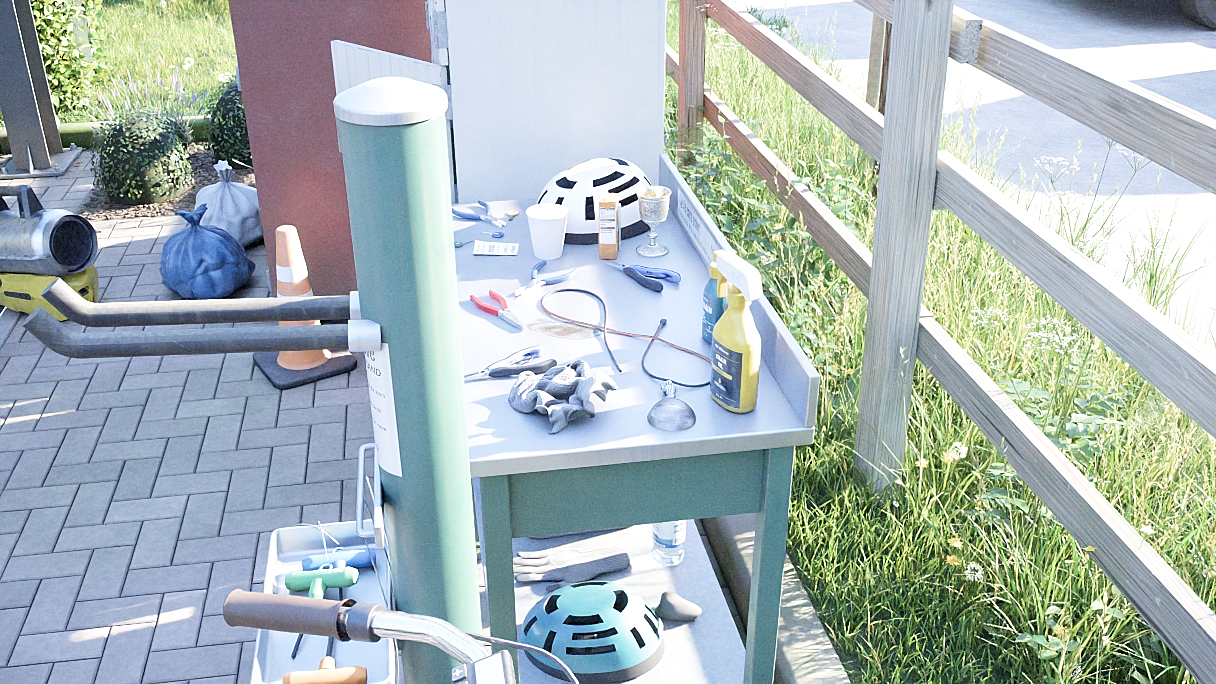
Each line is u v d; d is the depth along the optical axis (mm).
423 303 1114
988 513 2423
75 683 2355
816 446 2970
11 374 3536
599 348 1835
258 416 3306
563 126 2456
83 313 1132
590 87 2426
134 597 2597
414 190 1059
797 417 1644
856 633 2310
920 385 2956
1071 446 2254
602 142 2488
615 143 2494
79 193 4992
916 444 2976
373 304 1117
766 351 1775
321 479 3021
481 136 2436
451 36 2326
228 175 4333
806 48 6993
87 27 6142
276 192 3544
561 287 2043
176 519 2863
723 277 1621
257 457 3116
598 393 1633
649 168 2534
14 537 2797
